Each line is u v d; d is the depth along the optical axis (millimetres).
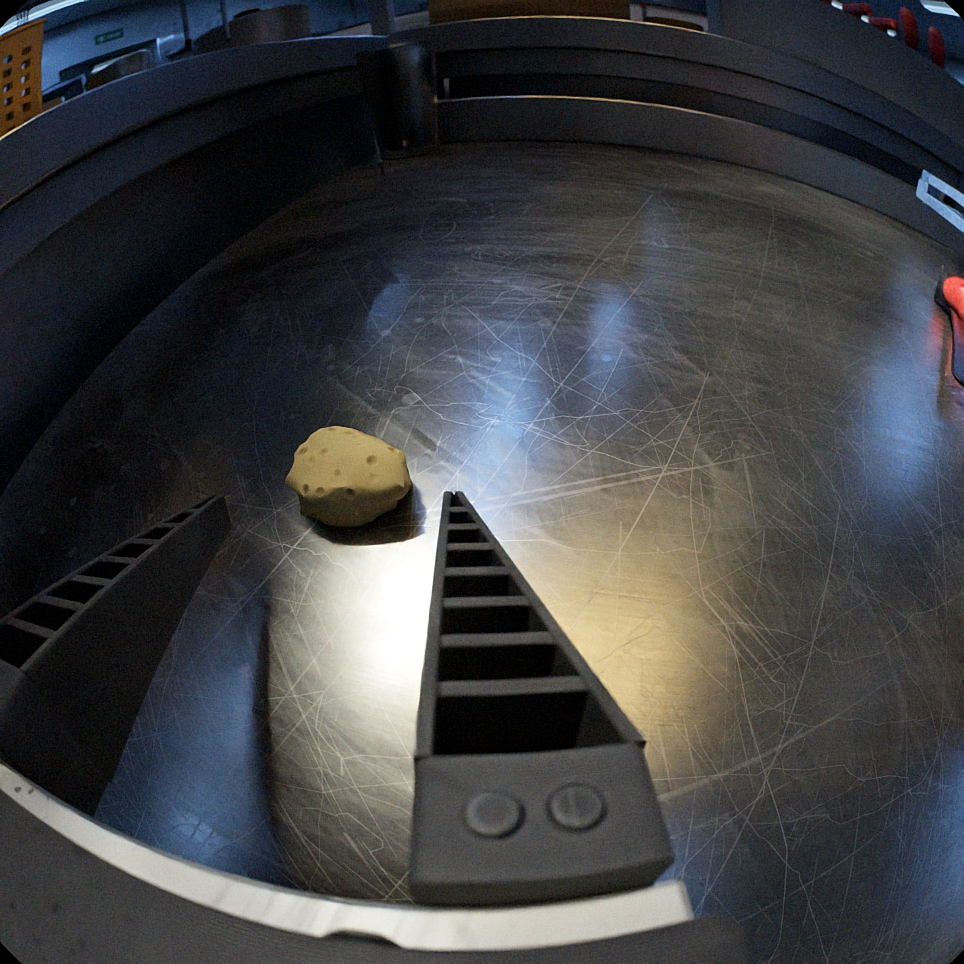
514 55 411
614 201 270
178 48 1726
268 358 174
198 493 130
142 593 65
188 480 134
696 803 69
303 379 161
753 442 126
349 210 298
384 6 404
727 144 380
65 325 231
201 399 162
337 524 116
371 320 182
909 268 235
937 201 238
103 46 1127
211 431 148
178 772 76
